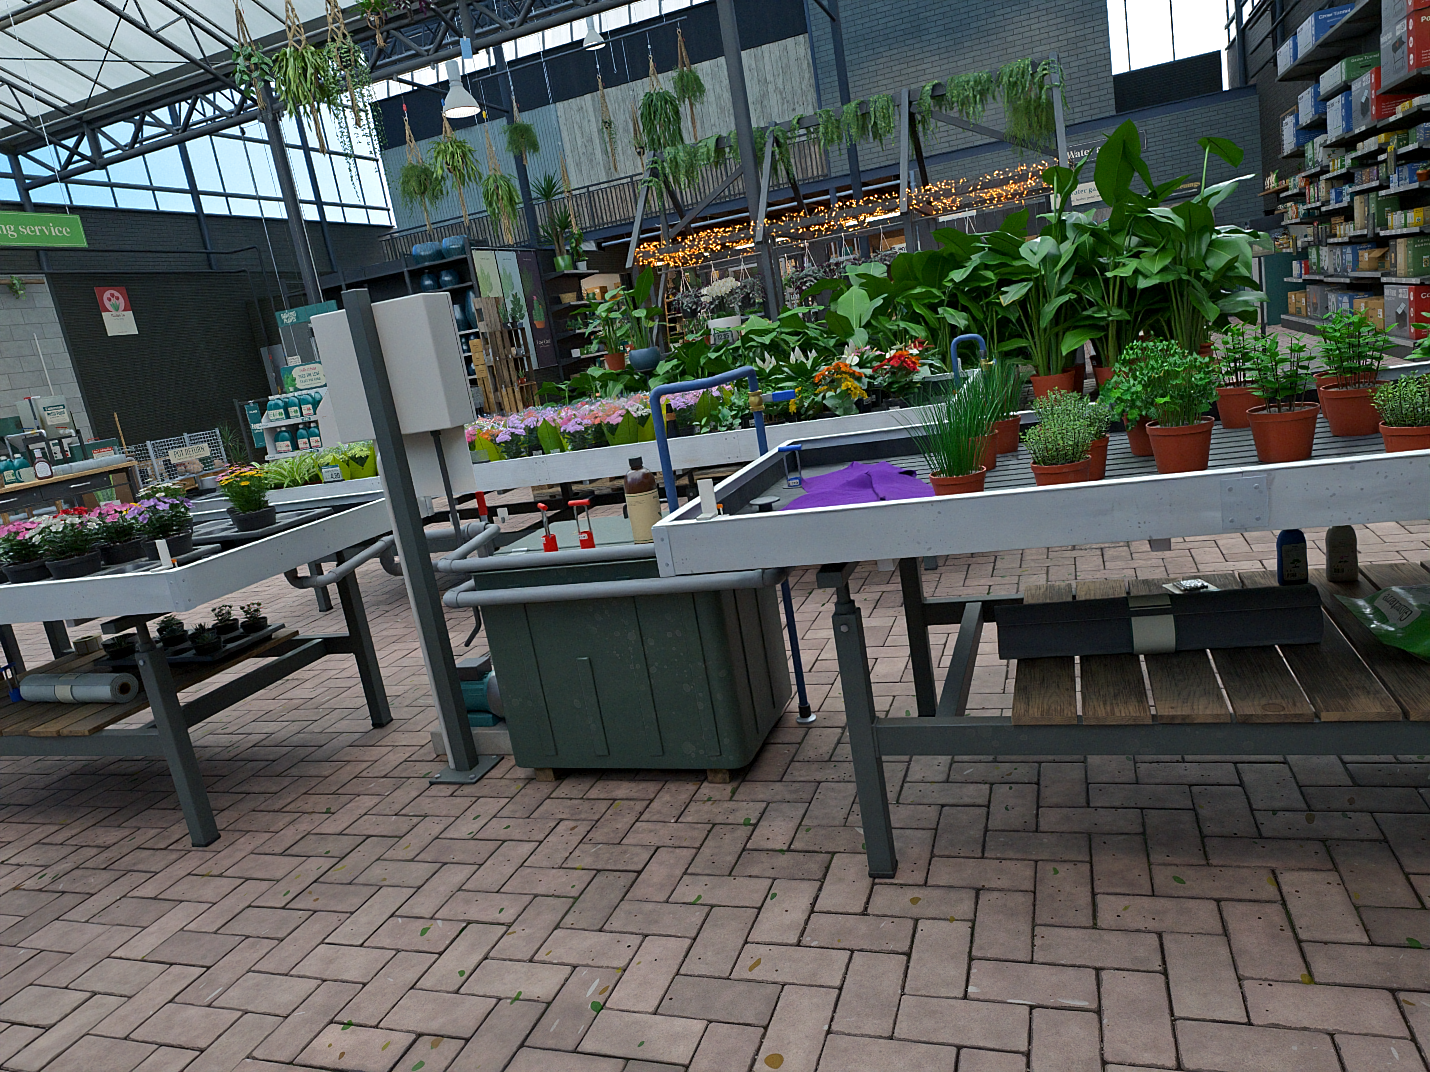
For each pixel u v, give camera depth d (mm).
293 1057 1735
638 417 4565
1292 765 2124
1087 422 1891
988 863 1957
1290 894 1713
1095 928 1717
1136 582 2406
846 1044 1542
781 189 17050
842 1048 1535
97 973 2111
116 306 14293
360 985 1911
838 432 3814
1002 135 9279
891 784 2340
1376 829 1853
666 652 2424
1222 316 6166
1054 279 5982
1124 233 5873
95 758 3507
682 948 1853
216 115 12611
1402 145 7653
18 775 3470
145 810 2961
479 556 2847
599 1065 1588
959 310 6484
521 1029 1705
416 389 2603
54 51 11347
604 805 2484
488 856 2328
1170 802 2062
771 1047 1563
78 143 12678
